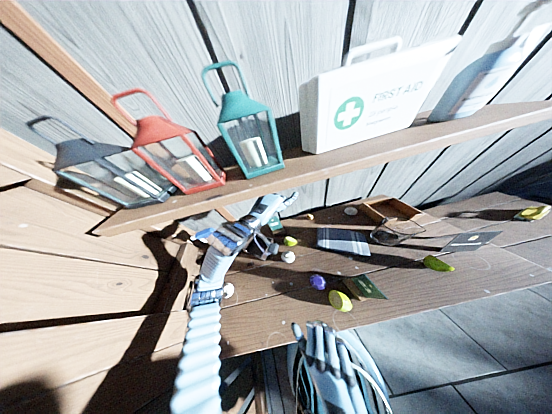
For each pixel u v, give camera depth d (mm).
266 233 701
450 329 750
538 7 181
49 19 198
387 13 256
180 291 457
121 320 290
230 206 625
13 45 209
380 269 447
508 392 578
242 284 512
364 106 247
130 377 266
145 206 297
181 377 201
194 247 625
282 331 377
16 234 242
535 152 768
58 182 294
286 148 442
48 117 182
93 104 277
